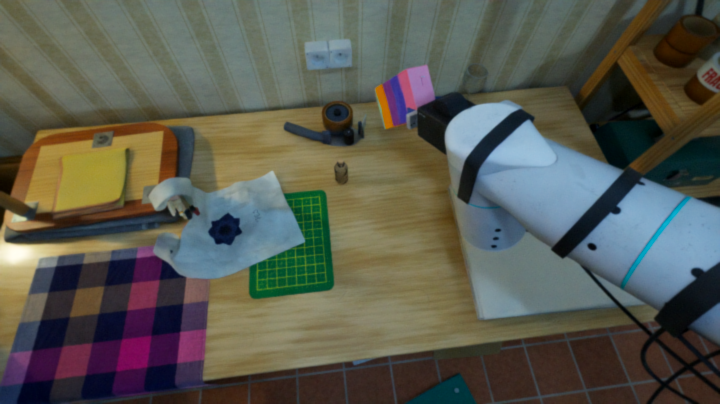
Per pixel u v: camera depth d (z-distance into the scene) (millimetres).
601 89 1358
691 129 910
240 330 883
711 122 876
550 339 1604
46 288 925
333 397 1489
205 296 920
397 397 1491
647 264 305
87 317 893
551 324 897
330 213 1035
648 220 308
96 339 869
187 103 1170
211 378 833
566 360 1564
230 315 899
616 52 1117
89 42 943
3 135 1196
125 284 932
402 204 1051
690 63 1023
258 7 915
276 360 852
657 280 302
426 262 969
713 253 279
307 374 1528
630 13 1069
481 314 878
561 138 1171
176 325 886
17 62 968
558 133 1181
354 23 988
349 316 901
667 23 1119
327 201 1054
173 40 967
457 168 433
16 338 868
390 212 1039
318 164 1115
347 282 941
